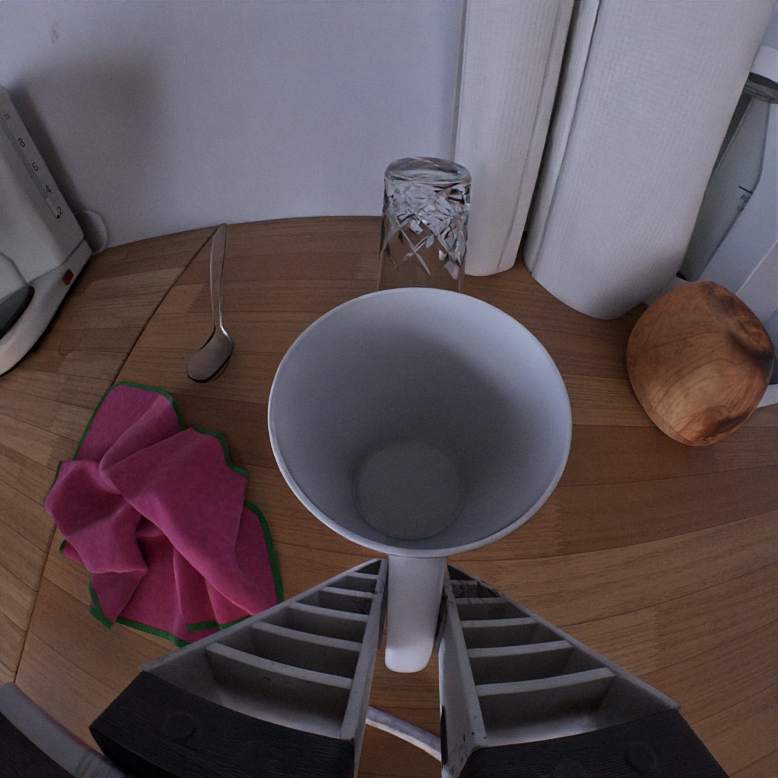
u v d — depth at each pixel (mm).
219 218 345
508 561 147
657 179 140
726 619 101
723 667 84
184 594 115
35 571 114
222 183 304
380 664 117
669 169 130
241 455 182
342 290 264
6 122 134
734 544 129
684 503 153
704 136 103
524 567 145
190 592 120
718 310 130
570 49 125
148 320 254
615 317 250
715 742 59
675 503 154
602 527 153
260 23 158
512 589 138
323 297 259
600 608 125
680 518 148
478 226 232
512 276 279
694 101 90
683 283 223
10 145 148
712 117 92
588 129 150
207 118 233
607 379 214
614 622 118
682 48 73
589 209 189
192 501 135
